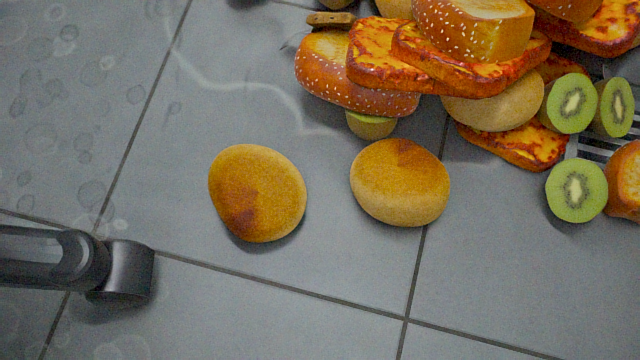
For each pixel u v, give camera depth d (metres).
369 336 0.509
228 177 0.495
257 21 0.621
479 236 0.544
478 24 0.447
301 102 0.588
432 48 0.484
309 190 0.555
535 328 0.516
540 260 0.537
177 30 0.614
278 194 0.501
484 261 0.536
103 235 0.534
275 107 0.585
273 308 0.515
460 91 0.489
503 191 0.560
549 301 0.524
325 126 0.579
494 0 0.478
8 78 0.589
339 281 0.525
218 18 0.621
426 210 0.494
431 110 0.589
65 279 0.426
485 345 0.509
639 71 0.612
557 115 0.531
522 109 0.512
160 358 0.498
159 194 0.550
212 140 0.571
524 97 0.509
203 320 0.510
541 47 0.508
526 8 0.471
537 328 0.516
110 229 0.537
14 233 0.427
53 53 0.600
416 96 0.523
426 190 0.492
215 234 0.538
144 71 0.596
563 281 0.531
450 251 0.538
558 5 0.469
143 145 0.567
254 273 0.526
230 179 0.495
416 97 0.523
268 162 0.500
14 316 0.507
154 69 0.597
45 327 0.504
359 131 0.539
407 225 0.511
